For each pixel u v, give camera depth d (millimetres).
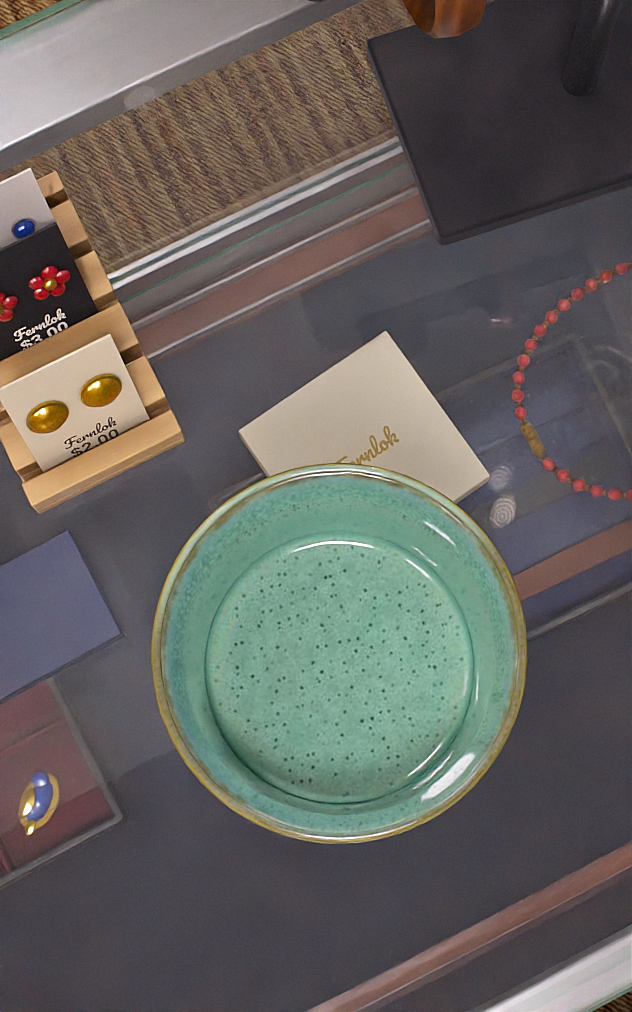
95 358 632
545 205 692
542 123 698
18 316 666
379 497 615
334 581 663
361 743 650
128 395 658
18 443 668
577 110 699
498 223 694
